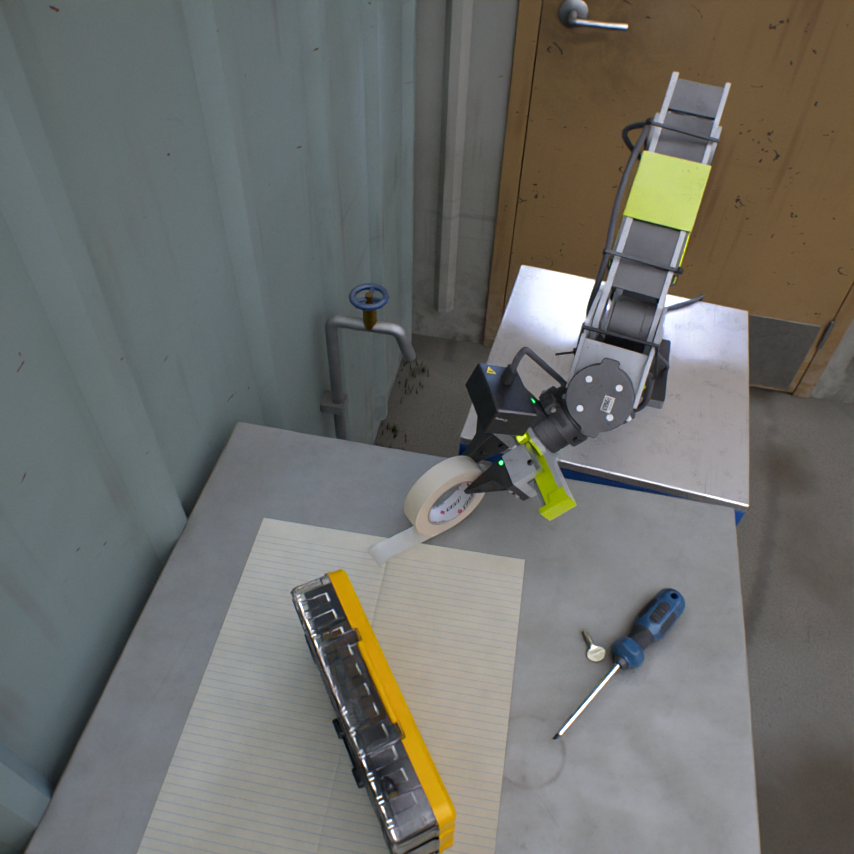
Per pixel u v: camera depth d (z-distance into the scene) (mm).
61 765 673
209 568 784
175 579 774
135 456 696
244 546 804
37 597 599
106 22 557
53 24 499
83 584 667
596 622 755
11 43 436
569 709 692
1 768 546
